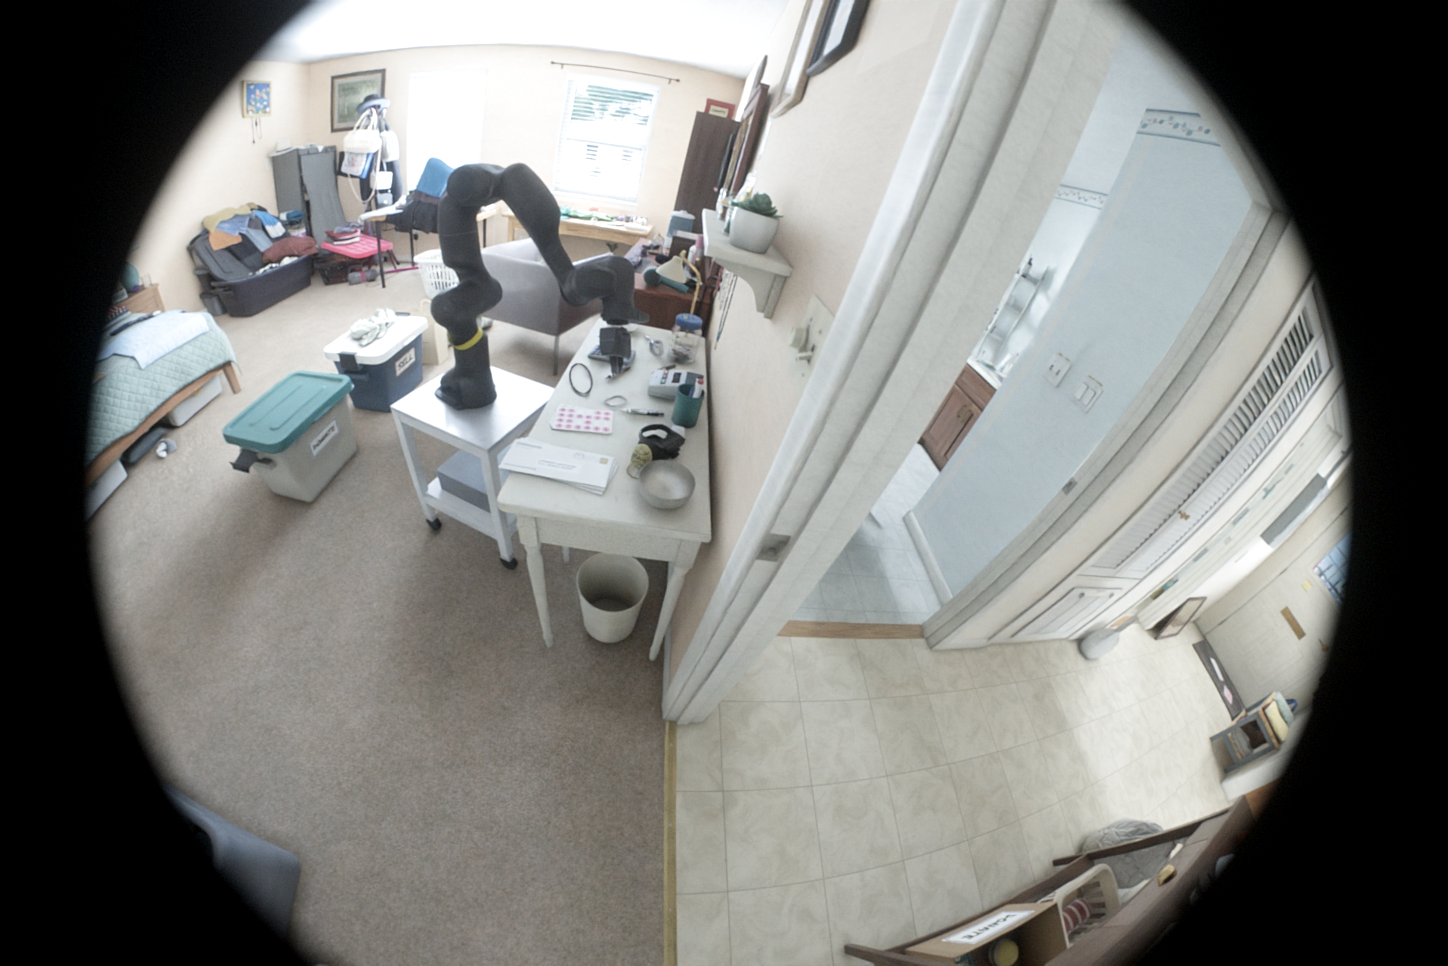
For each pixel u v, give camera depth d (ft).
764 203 1.903
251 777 1.902
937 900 2.745
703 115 6.606
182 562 2.800
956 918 2.579
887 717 4.405
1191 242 2.350
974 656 5.400
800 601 2.201
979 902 2.705
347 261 9.230
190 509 3.287
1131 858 2.383
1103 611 5.484
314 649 3.069
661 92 9.364
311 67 6.074
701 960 2.170
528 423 3.912
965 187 0.836
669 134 10.328
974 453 5.912
